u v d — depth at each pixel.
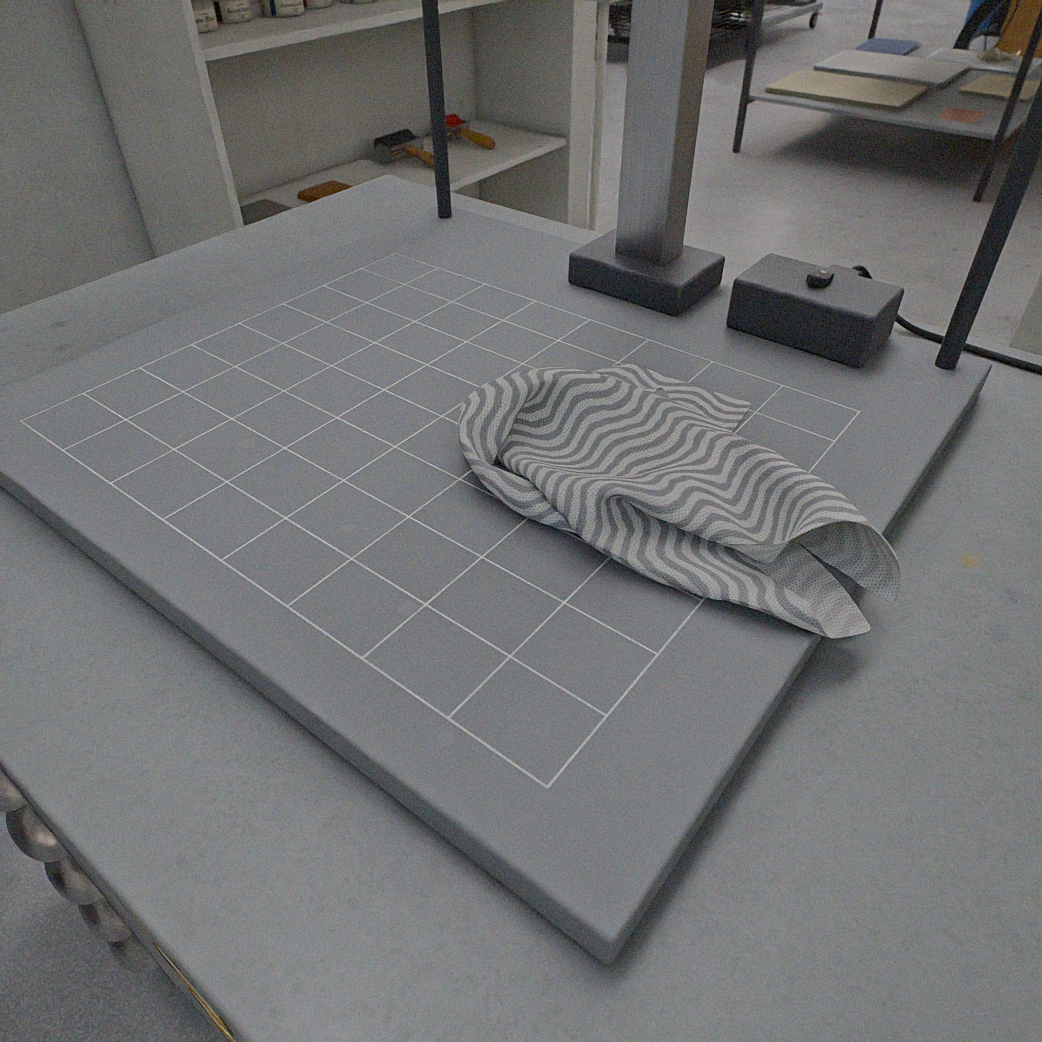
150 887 0.352
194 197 1.491
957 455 0.592
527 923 0.340
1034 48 2.812
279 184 1.871
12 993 1.019
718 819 0.375
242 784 0.390
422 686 0.397
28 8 1.361
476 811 0.346
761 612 0.434
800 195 3.235
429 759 0.366
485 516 0.496
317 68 1.829
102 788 0.389
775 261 0.678
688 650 0.414
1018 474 0.575
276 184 1.865
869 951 0.331
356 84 1.929
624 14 5.065
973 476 0.573
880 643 0.456
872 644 0.455
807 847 0.364
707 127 3.985
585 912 0.314
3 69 1.367
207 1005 0.571
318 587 0.450
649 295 0.701
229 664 0.434
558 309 0.711
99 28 1.396
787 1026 0.310
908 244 2.848
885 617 0.471
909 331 0.739
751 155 3.637
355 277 0.764
